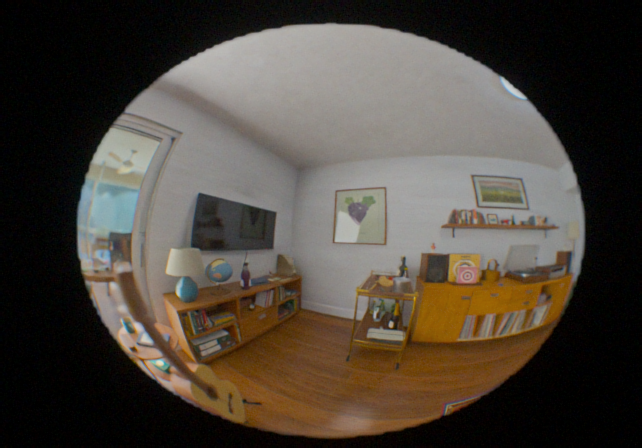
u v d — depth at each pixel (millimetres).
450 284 1149
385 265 1734
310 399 501
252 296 1549
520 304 730
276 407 379
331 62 532
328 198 2108
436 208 1579
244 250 1528
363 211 1897
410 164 1729
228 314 1011
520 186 1130
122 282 185
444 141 1284
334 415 346
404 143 1471
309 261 2112
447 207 1530
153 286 687
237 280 1421
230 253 1368
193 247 978
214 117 985
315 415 342
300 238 2206
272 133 1390
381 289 1126
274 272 1951
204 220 1065
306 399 498
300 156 1926
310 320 1700
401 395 487
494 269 1235
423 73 509
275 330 1389
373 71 591
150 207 724
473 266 1113
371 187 1897
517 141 804
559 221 794
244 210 1442
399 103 889
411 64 450
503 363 389
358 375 766
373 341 1001
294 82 723
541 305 584
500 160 1248
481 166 1369
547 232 919
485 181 1345
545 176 899
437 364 752
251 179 1568
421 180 1667
